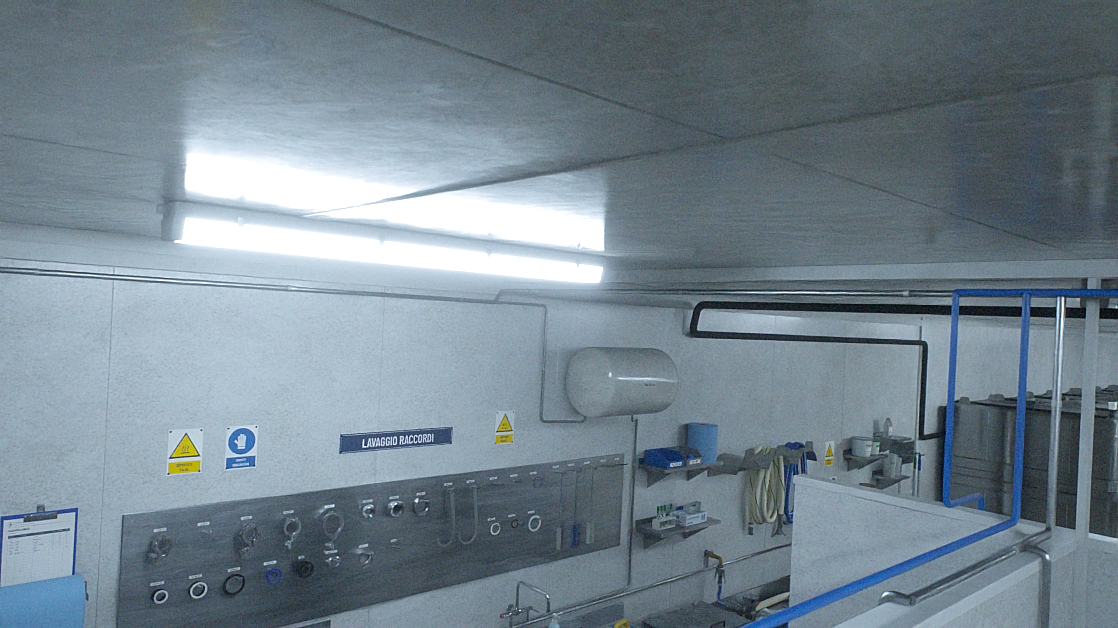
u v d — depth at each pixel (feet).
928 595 4.929
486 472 13.077
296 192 5.099
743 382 18.249
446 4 1.884
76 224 8.183
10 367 8.592
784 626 16.824
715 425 16.557
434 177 4.277
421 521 12.230
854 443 21.511
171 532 9.729
